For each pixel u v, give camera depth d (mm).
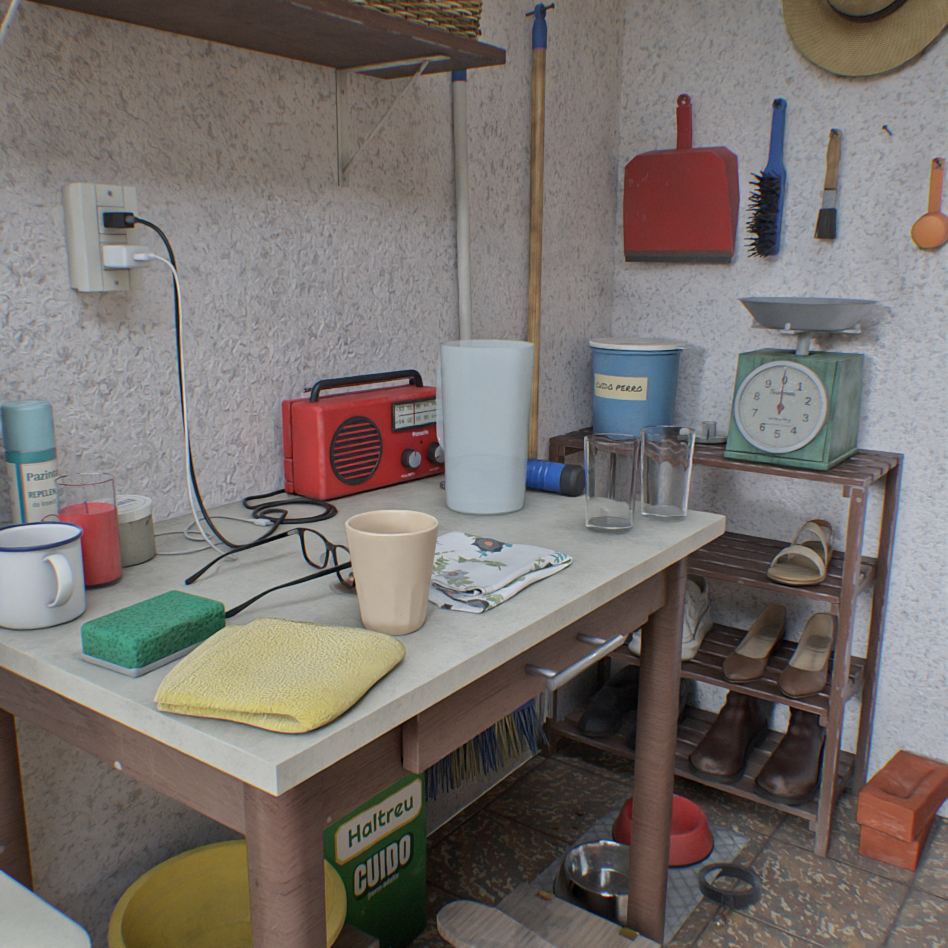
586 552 1118
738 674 1828
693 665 1914
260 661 765
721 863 1737
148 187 1159
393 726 752
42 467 1015
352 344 1485
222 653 772
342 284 1449
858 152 1789
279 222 1332
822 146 1824
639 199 1997
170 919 1232
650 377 1897
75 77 1066
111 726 846
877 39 1709
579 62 1890
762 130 1883
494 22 1655
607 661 2301
